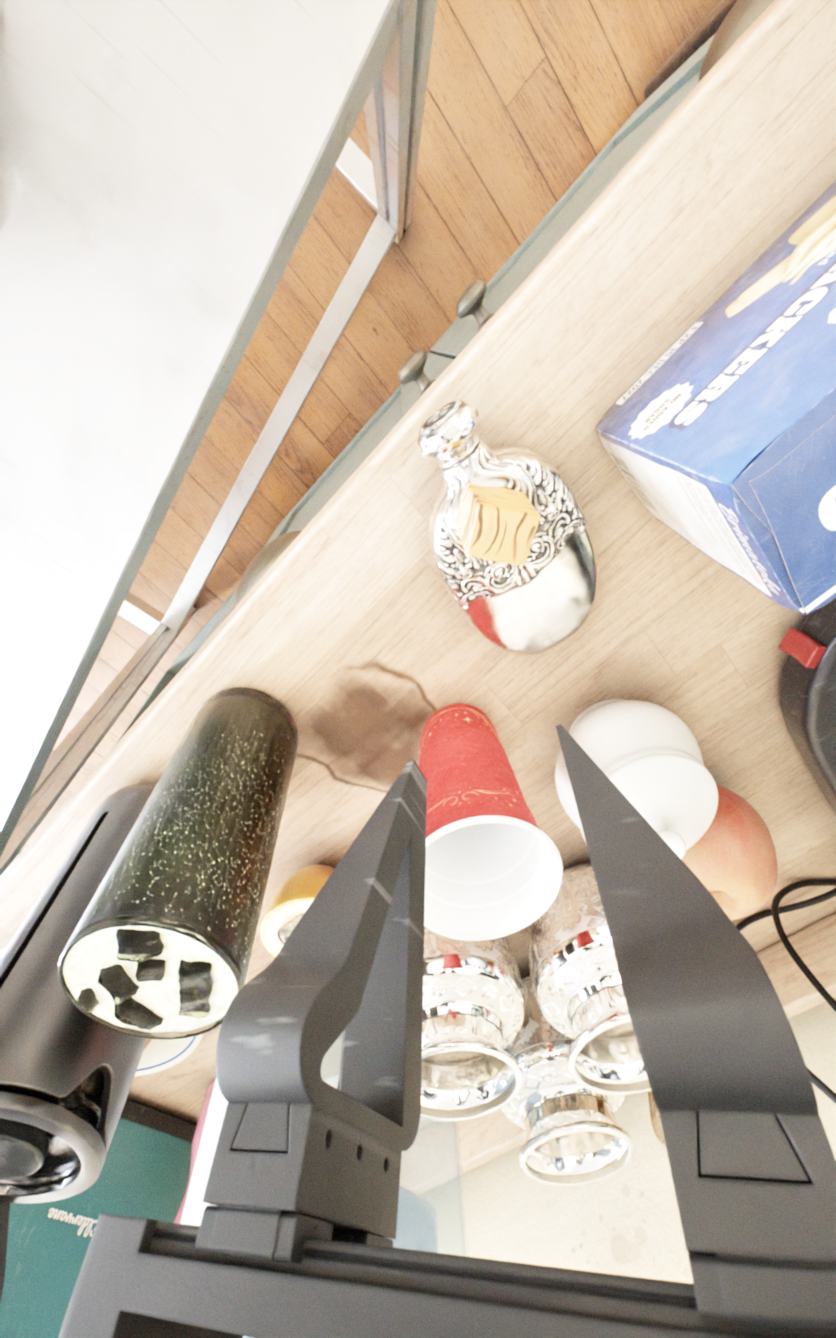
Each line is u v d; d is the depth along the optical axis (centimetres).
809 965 43.7
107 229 28.8
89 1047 23.0
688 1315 6.2
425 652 32.0
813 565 16.9
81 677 44.9
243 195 28.4
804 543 16.5
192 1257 8.7
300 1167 8.5
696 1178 6.6
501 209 91.3
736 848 31.3
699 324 23.8
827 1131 40.7
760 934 45.8
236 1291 7.9
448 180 89.2
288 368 101.2
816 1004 42.9
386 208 75.0
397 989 12.6
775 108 21.3
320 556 29.1
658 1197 45.5
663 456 19.3
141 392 32.5
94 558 37.1
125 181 27.9
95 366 31.8
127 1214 48.2
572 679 33.3
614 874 9.7
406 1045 12.1
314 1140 8.9
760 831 32.0
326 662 32.1
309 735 34.5
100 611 39.0
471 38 81.6
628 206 22.5
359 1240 9.6
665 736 29.0
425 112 85.3
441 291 96.4
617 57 83.2
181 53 25.8
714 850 31.6
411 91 41.7
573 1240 47.9
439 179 89.1
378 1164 10.4
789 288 19.5
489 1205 54.5
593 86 84.7
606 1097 39.7
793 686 31.5
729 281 23.9
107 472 34.6
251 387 102.4
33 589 38.0
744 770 37.2
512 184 89.8
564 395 25.8
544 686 33.4
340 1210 9.1
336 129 27.9
